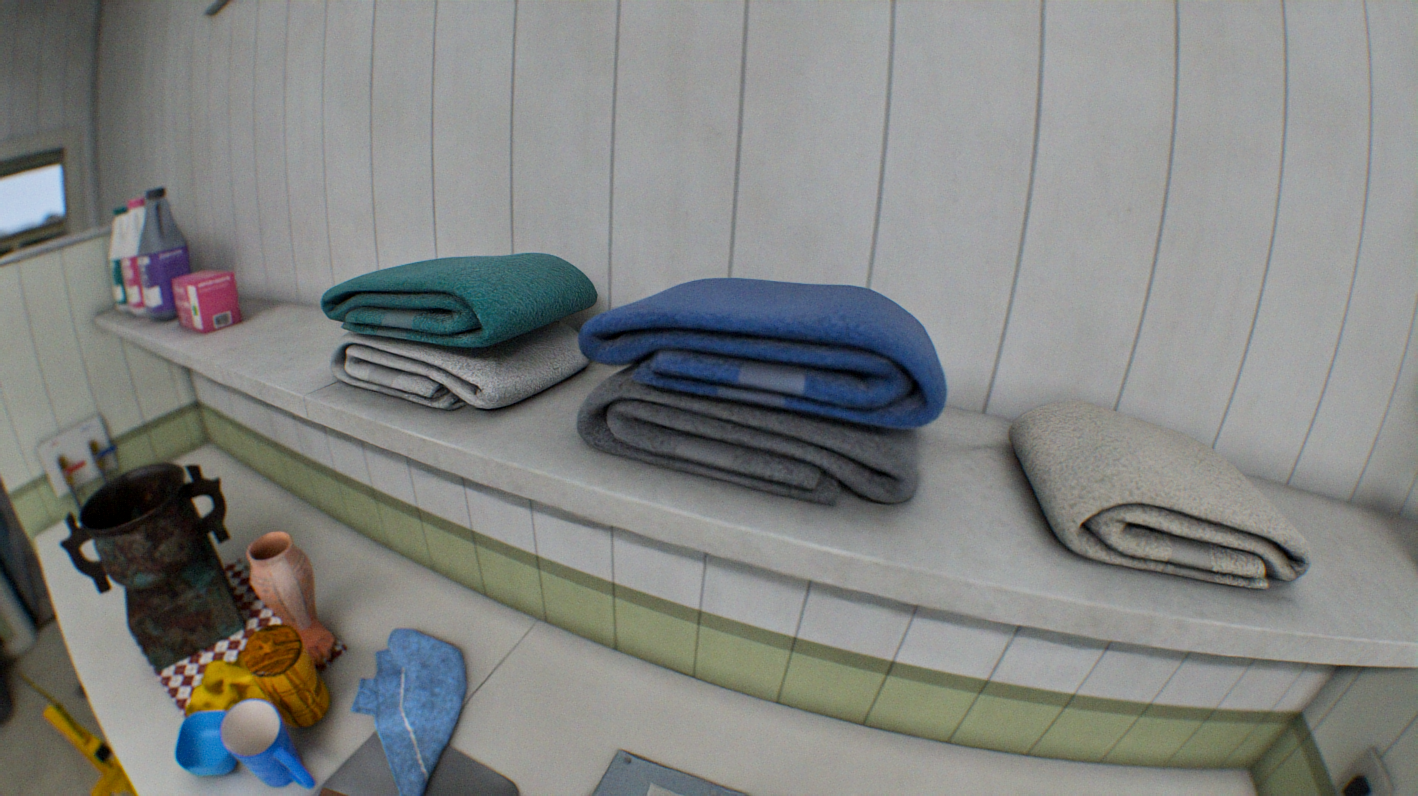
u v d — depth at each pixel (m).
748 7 0.392
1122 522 0.241
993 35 0.325
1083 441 0.289
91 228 1.281
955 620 0.549
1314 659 0.157
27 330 0.657
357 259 0.696
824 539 0.273
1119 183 0.329
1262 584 0.198
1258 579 0.200
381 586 0.864
